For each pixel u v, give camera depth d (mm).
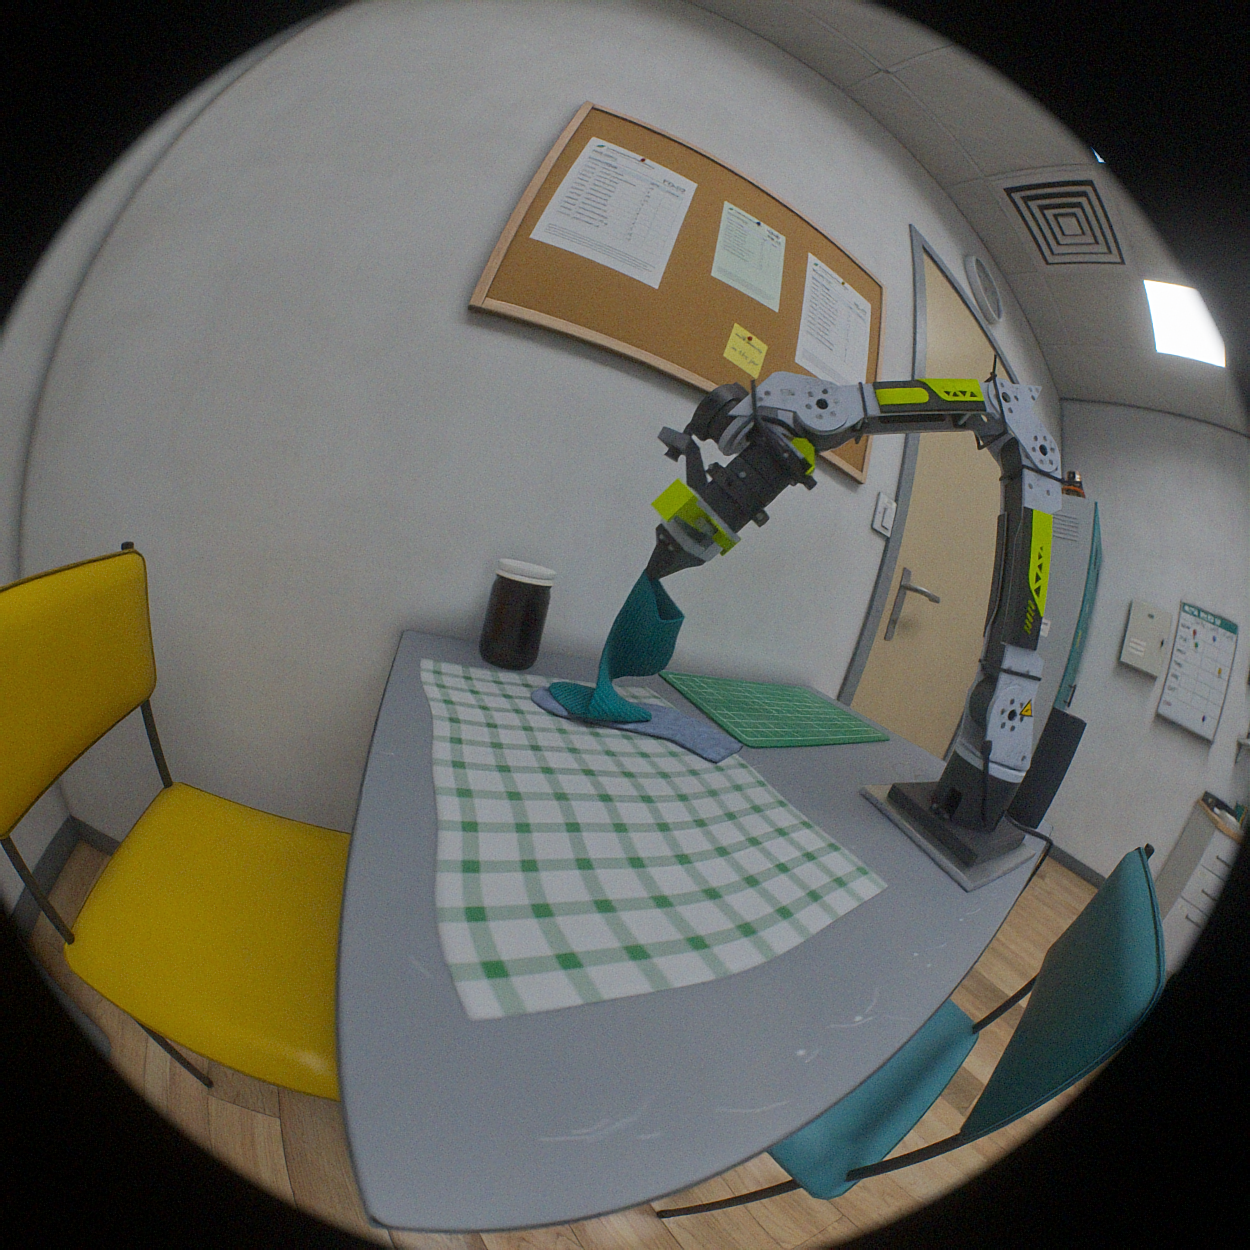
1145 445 820
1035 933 697
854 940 176
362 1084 58
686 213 486
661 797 316
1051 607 1182
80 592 171
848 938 178
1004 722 271
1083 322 732
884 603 881
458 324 456
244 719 476
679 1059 102
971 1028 205
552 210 426
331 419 434
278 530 444
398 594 530
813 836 291
